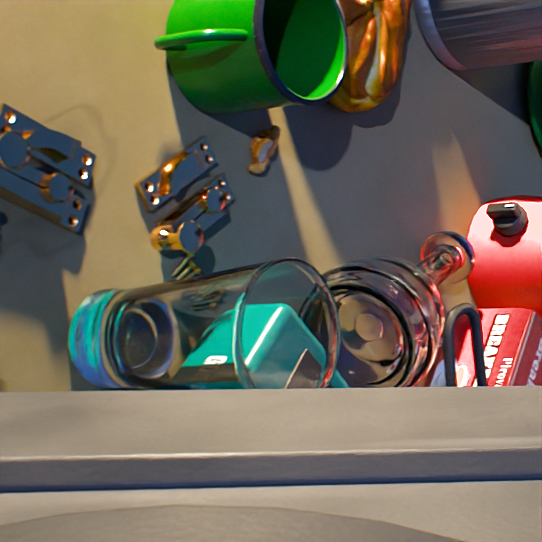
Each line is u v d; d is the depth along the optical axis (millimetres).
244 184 858
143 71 785
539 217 1068
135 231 772
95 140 750
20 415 129
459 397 141
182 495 116
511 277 1065
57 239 722
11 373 691
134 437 124
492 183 1136
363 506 115
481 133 1124
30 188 690
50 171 720
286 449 122
